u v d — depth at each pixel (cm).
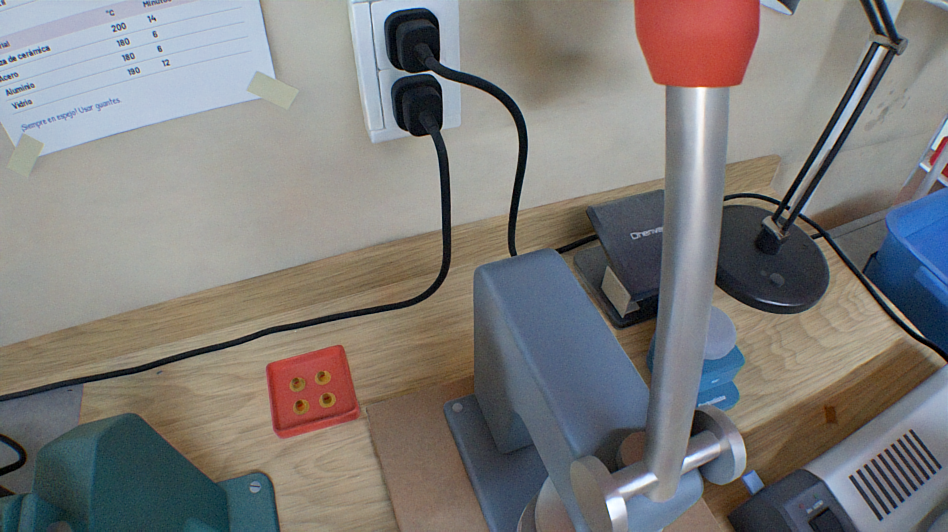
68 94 28.2
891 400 40.3
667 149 12.1
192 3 28.0
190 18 28.6
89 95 29.0
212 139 35.4
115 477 20.4
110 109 30.3
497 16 36.8
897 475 28.3
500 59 39.6
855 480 28.4
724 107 10.8
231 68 32.1
